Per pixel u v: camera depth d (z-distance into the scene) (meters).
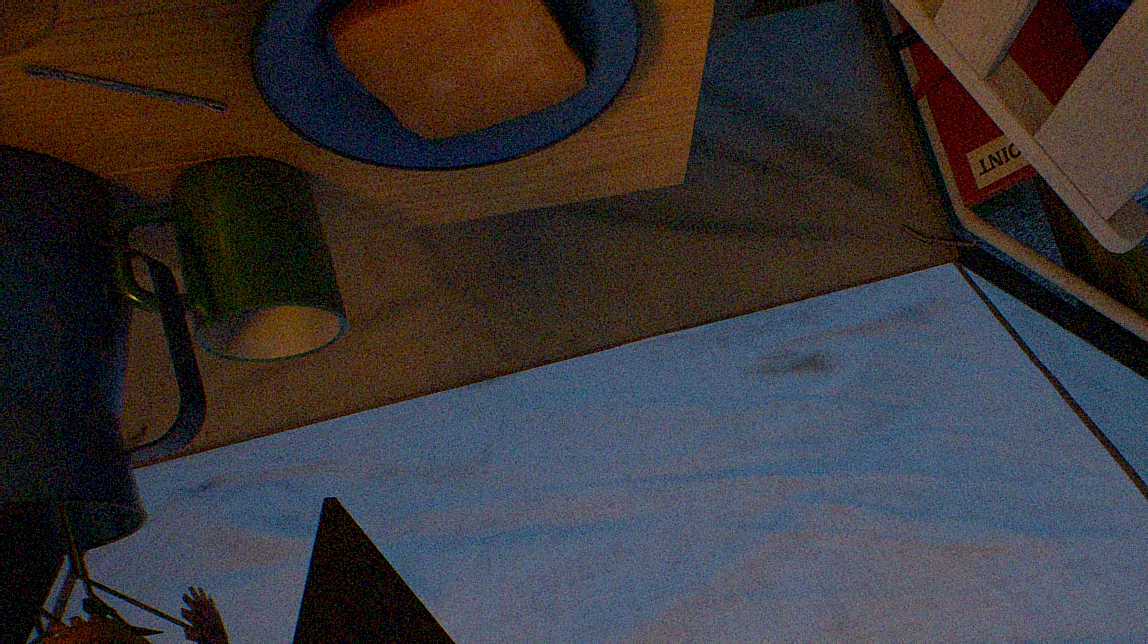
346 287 1.393
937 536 0.862
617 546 0.908
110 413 0.550
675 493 0.980
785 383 1.180
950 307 1.338
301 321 0.646
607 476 1.038
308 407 1.350
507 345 1.398
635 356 1.361
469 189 0.697
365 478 1.149
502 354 1.395
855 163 1.511
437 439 1.212
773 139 1.505
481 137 0.623
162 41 0.493
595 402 1.229
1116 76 0.631
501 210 0.735
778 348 1.292
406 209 0.697
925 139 2.360
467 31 0.522
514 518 0.991
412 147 0.608
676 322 1.431
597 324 1.419
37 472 0.501
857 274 1.476
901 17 1.333
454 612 0.858
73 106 0.516
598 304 1.426
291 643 0.867
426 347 1.386
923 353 1.220
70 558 0.536
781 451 1.024
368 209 0.683
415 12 0.500
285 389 1.351
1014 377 1.127
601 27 0.558
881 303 1.386
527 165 0.690
